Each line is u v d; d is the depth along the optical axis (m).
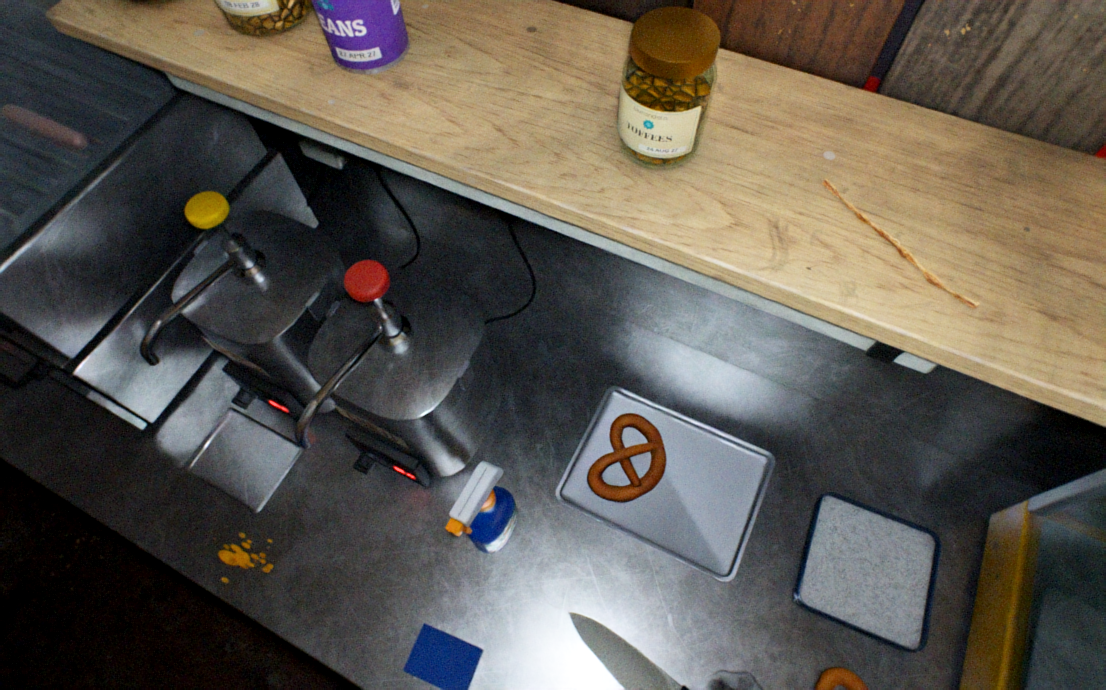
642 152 0.509
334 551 0.920
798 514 0.924
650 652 0.843
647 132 0.489
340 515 0.945
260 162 1.026
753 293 0.514
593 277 1.027
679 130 0.483
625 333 1.079
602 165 0.530
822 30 0.544
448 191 1.019
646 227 0.498
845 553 0.880
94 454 1.004
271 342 0.804
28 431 1.027
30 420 1.036
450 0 0.647
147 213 0.857
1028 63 0.489
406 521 0.938
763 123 0.548
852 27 0.530
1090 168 0.512
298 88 0.590
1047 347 0.436
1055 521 0.810
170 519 0.950
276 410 1.031
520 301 1.117
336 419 1.020
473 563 0.906
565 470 0.968
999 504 0.920
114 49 0.651
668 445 0.979
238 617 1.716
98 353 0.872
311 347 0.791
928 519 0.913
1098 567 0.779
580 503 0.941
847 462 0.958
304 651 0.857
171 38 0.633
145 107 0.836
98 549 1.816
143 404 0.980
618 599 0.876
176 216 0.902
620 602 0.874
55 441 1.017
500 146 0.545
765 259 0.479
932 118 0.545
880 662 0.827
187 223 0.924
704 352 1.057
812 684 0.817
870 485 0.940
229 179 0.963
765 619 0.857
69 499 0.969
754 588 0.877
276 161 1.037
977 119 0.542
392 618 0.874
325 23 0.559
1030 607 0.762
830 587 0.859
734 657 0.836
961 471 0.945
